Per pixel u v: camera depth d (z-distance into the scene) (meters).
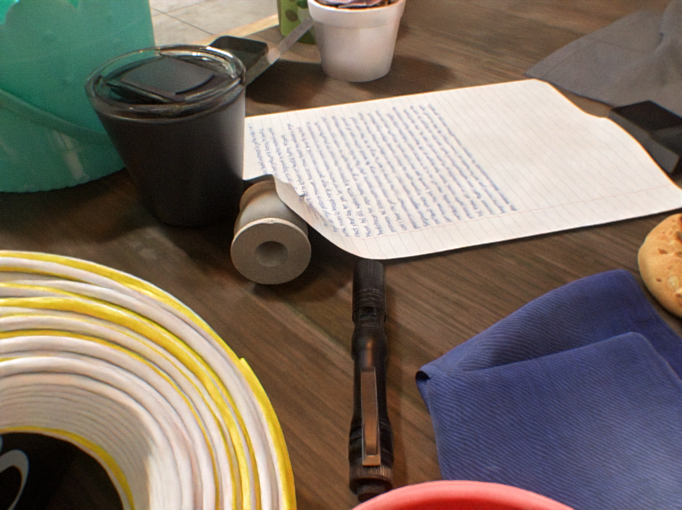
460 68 0.534
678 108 0.460
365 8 0.489
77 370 0.163
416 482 0.229
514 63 0.540
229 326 0.294
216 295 0.311
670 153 0.382
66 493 0.229
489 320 0.294
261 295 0.311
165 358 0.180
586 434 0.229
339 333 0.289
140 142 0.297
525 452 0.218
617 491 0.215
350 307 0.303
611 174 0.394
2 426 0.175
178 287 0.317
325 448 0.241
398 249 0.336
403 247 0.337
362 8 0.489
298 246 0.301
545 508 0.126
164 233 0.353
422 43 0.583
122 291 0.186
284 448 0.190
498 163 0.407
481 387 0.226
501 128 0.446
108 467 0.191
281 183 0.322
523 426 0.223
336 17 0.470
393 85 0.509
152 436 0.168
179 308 0.194
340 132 0.446
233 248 0.297
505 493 0.128
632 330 0.275
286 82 0.518
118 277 0.189
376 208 0.369
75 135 0.364
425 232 0.349
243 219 0.305
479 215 0.361
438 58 0.553
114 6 0.351
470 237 0.343
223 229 0.355
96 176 0.398
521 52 0.560
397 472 0.232
